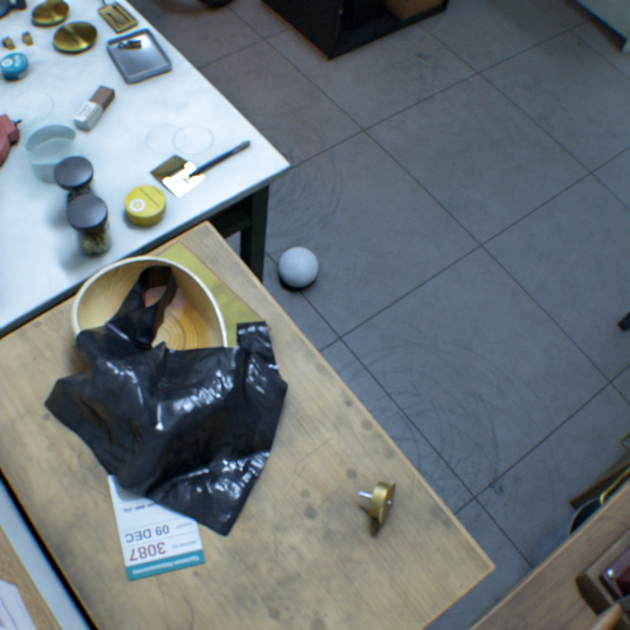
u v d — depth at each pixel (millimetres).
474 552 963
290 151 2454
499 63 2714
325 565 950
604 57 2781
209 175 1254
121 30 1412
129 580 932
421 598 934
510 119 2574
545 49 2774
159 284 1085
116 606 916
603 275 2283
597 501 1672
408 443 2007
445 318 2186
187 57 2652
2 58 1381
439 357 2127
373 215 2346
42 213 1209
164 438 941
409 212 2357
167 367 1022
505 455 2000
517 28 2824
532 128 2560
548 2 2927
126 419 956
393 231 2321
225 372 979
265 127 2500
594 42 2822
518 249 2311
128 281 1082
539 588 961
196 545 955
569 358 2142
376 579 944
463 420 2042
